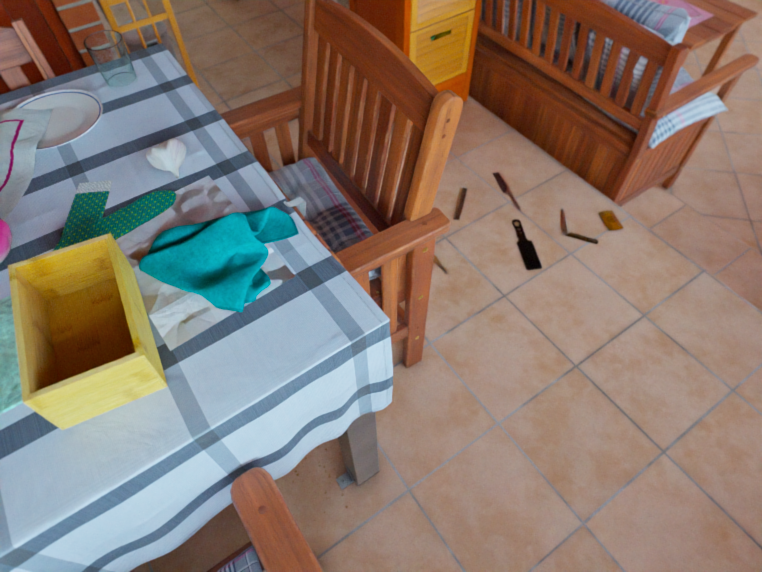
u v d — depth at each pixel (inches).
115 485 23.48
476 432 55.68
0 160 37.01
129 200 34.63
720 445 54.29
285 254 31.50
